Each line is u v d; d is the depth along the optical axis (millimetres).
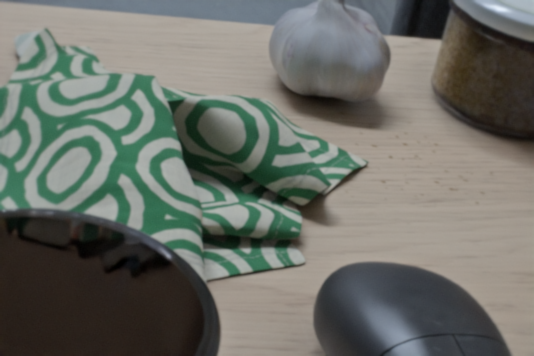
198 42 620
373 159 548
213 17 2513
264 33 646
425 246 492
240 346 412
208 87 578
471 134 590
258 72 603
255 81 593
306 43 562
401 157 555
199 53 609
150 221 434
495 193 543
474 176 553
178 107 490
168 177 452
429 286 401
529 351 443
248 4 2611
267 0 2652
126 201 438
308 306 440
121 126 467
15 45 564
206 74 589
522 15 559
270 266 455
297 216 477
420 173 545
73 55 548
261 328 423
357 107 591
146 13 2463
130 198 439
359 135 565
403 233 497
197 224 441
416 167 549
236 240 466
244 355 409
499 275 484
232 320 424
